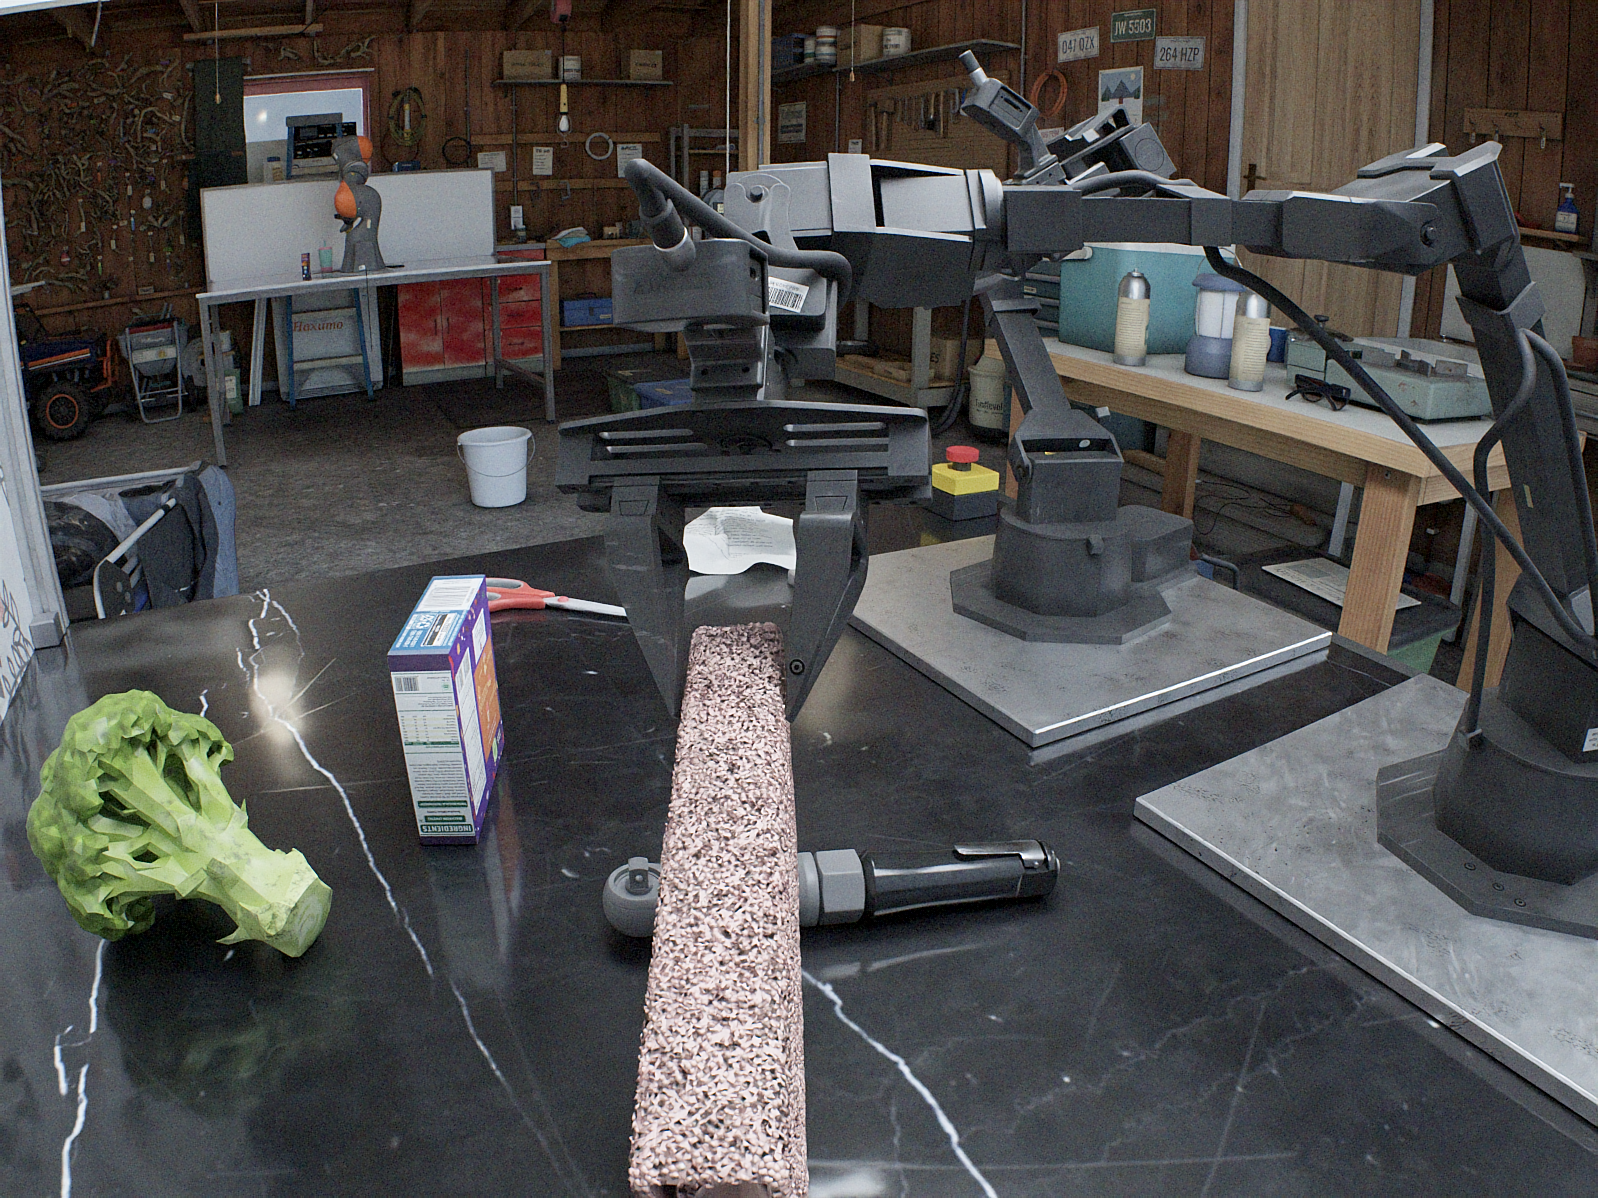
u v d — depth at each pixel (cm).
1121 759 71.5
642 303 32.0
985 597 94.5
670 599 41.6
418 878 57.2
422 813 59.5
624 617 95.2
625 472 40.6
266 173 579.8
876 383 566.2
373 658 85.6
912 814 65.2
